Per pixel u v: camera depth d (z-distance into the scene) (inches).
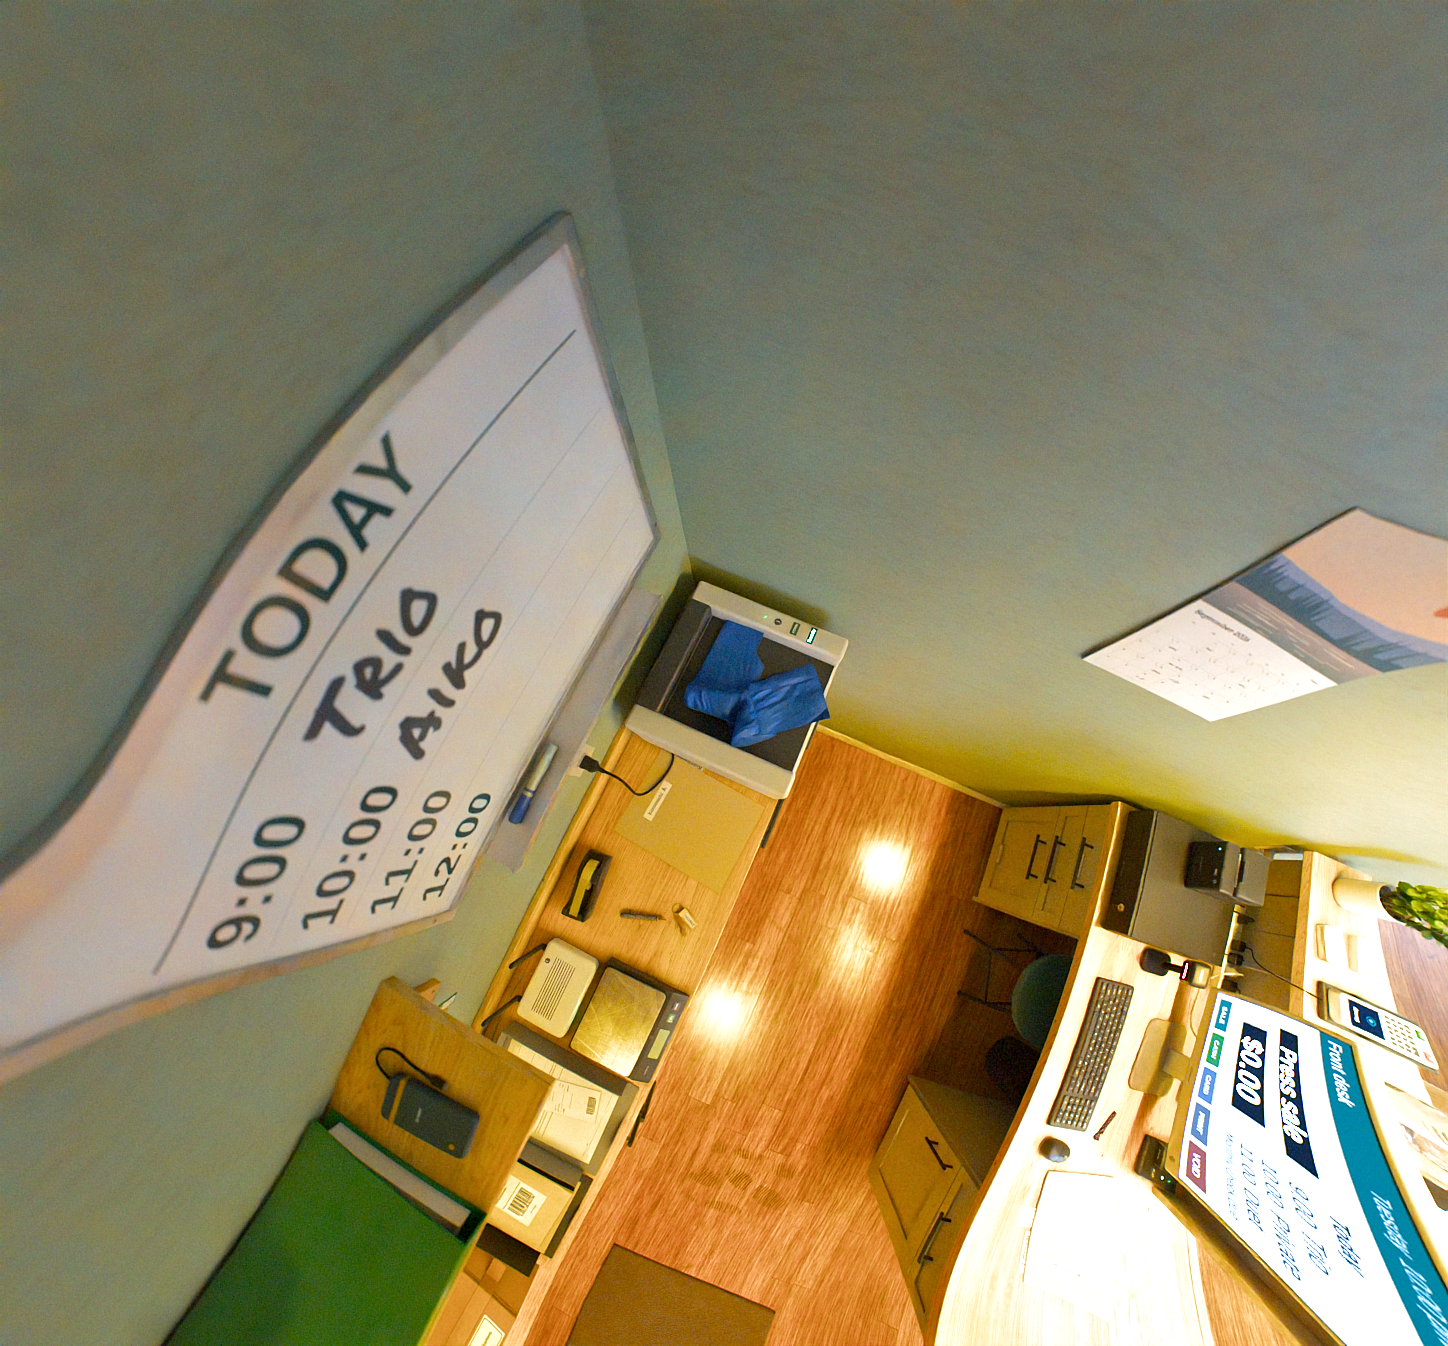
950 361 15.37
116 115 4.89
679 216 14.20
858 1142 57.89
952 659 36.18
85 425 5.39
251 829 10.62
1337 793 24.88
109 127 4.88
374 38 6.38
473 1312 33.03
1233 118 6.83
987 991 59.21
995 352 14.28
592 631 27.32
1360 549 11.95
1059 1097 35.82
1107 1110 35.19
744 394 21.05
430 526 13.41
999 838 68.78
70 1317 10.63
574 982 34.92
